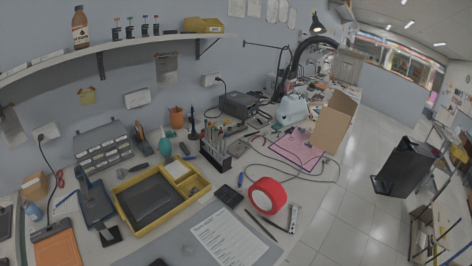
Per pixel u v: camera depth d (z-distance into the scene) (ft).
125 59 1.987
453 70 6.714
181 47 2.544
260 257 1.163
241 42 3.452
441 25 3.722
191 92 3.095
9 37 0.627
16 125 1.034
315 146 2.554
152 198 1.603
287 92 4.080
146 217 1.417
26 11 0.676
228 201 1.664
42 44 1.046
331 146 2.365
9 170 0.982
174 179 1.790
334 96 2.869
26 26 0.769
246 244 1.273
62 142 1.664
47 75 1.246
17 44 0.762
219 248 1.233
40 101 1.267
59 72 1.363
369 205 3.959
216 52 3.103
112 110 2.136
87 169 1.684
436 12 3.081
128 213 1.414
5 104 0.841
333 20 7.768
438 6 2.480
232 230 1.396
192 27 2.163
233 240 1.307
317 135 2.492
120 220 1.335
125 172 1.902
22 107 1.068
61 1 0.984
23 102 1.066
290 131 2.870
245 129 2.921
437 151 3.779
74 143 1.664
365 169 5.428
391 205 3.735
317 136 2.495
